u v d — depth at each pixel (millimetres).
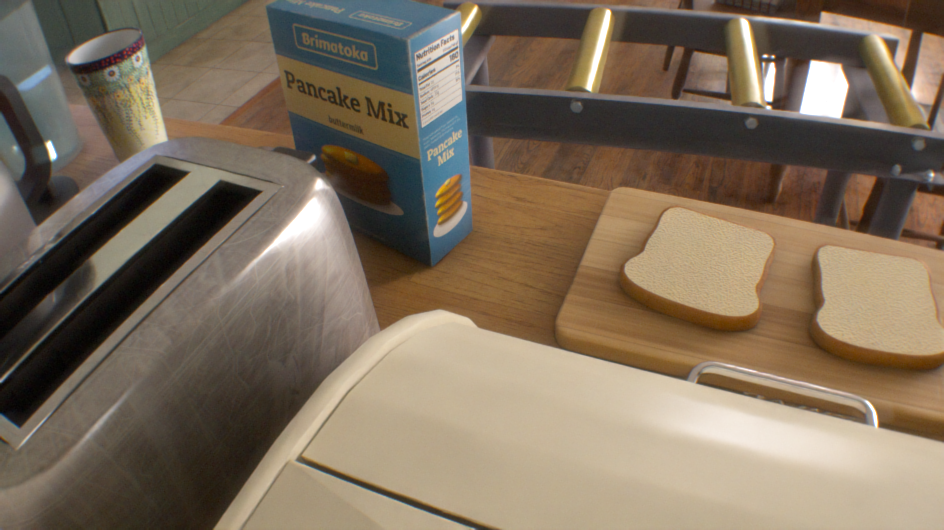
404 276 579
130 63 661
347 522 218
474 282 567
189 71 3166
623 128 1166
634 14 1406
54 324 288
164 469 277
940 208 1987
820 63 2767
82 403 253
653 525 213
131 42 706
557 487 228
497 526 217
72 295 302
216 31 3537
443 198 556
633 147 1141
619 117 1154
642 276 512
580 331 494
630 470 233
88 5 2958
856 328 455
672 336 483
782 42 1352
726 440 249
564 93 1139
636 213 590
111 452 252
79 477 241
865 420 374
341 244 373
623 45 2966
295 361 349
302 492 227
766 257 517
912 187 1051
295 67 535
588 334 491
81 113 887
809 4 1615
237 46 3332
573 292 524
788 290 506
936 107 1230
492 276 571
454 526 214
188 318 286
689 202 596
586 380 289
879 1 1452
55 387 293
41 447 238
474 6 1471
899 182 1056
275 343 331
